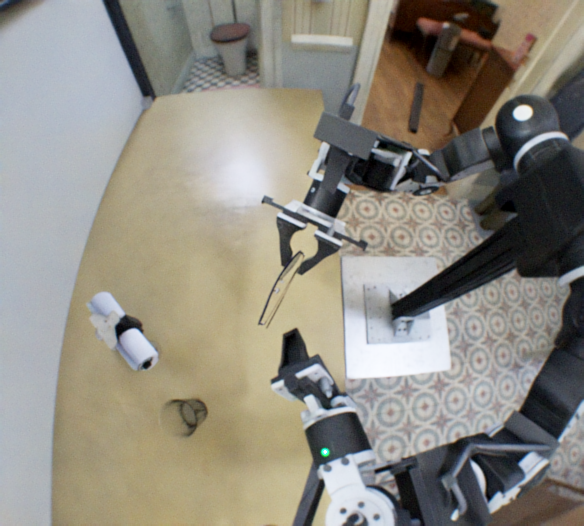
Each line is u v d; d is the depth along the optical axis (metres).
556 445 0.177
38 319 0.468
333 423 0.210
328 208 0.366
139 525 0.383
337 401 0.223
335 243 0.375
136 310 0.586
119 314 0.472
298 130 0.829
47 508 0.358
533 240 0.281
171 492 0.425
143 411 0.495
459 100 2.243
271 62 0.872
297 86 0.991
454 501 0.152
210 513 0.411
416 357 0.839
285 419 0.504
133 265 0.632
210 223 0.683
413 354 0.844
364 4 0.656
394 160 0.379
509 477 0.159
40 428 0.414
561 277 0.246
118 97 0.723
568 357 0.201
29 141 0.413
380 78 2.293
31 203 0.445
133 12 1.172
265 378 0.538
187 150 0.791
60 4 0.378
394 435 1.121
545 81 0.774
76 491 0.396
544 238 0.261
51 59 0.412
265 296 0.610
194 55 2.349
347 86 0.985
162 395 0.512
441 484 0.161
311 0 0.653
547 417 0.199
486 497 0.166
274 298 0.608
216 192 0.723
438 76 2.424
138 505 0.403
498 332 1.321
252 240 0.665
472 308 1.383
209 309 0.594
